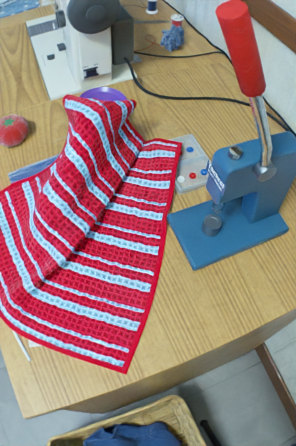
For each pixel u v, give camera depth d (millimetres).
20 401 388
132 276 479
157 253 498
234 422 1047
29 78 688
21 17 841
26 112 633
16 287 442
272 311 465
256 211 480
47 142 595
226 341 443
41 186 527
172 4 907
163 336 443
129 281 475
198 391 1100
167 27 810
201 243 494
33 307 447
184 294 473
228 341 443
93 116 460
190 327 451
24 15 847
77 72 628
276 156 379
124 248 499
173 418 1046
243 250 499
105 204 508
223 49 776
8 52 744
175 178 545
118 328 443
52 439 810
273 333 877
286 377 1022
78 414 1040
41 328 434
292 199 559
